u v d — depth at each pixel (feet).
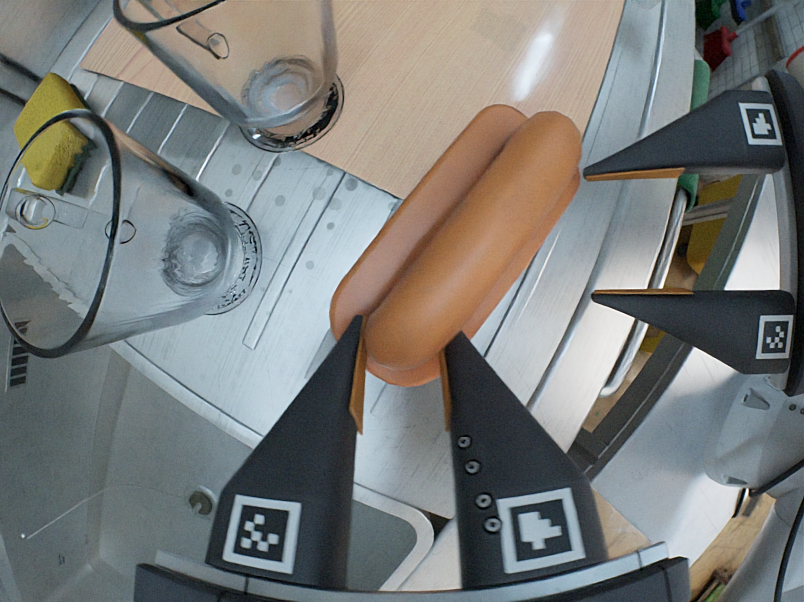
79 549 1.327
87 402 1.306
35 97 0.476
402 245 0.496
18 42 0.406
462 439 0.278
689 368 0.798
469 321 0.503
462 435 0.282
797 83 0.176
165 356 0.643
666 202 0.655
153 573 0.167
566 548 0.179
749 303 0.287
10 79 0.444
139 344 0.641
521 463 0.243
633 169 0.379
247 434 0.642
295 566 0.191
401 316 0.324
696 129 0.302
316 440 0.284
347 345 0.395
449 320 0.316
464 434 0.282
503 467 0.243
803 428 0.453
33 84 0.545
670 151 0.335
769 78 0.216
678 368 0.805
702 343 0.336
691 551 0.825
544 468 0.235
